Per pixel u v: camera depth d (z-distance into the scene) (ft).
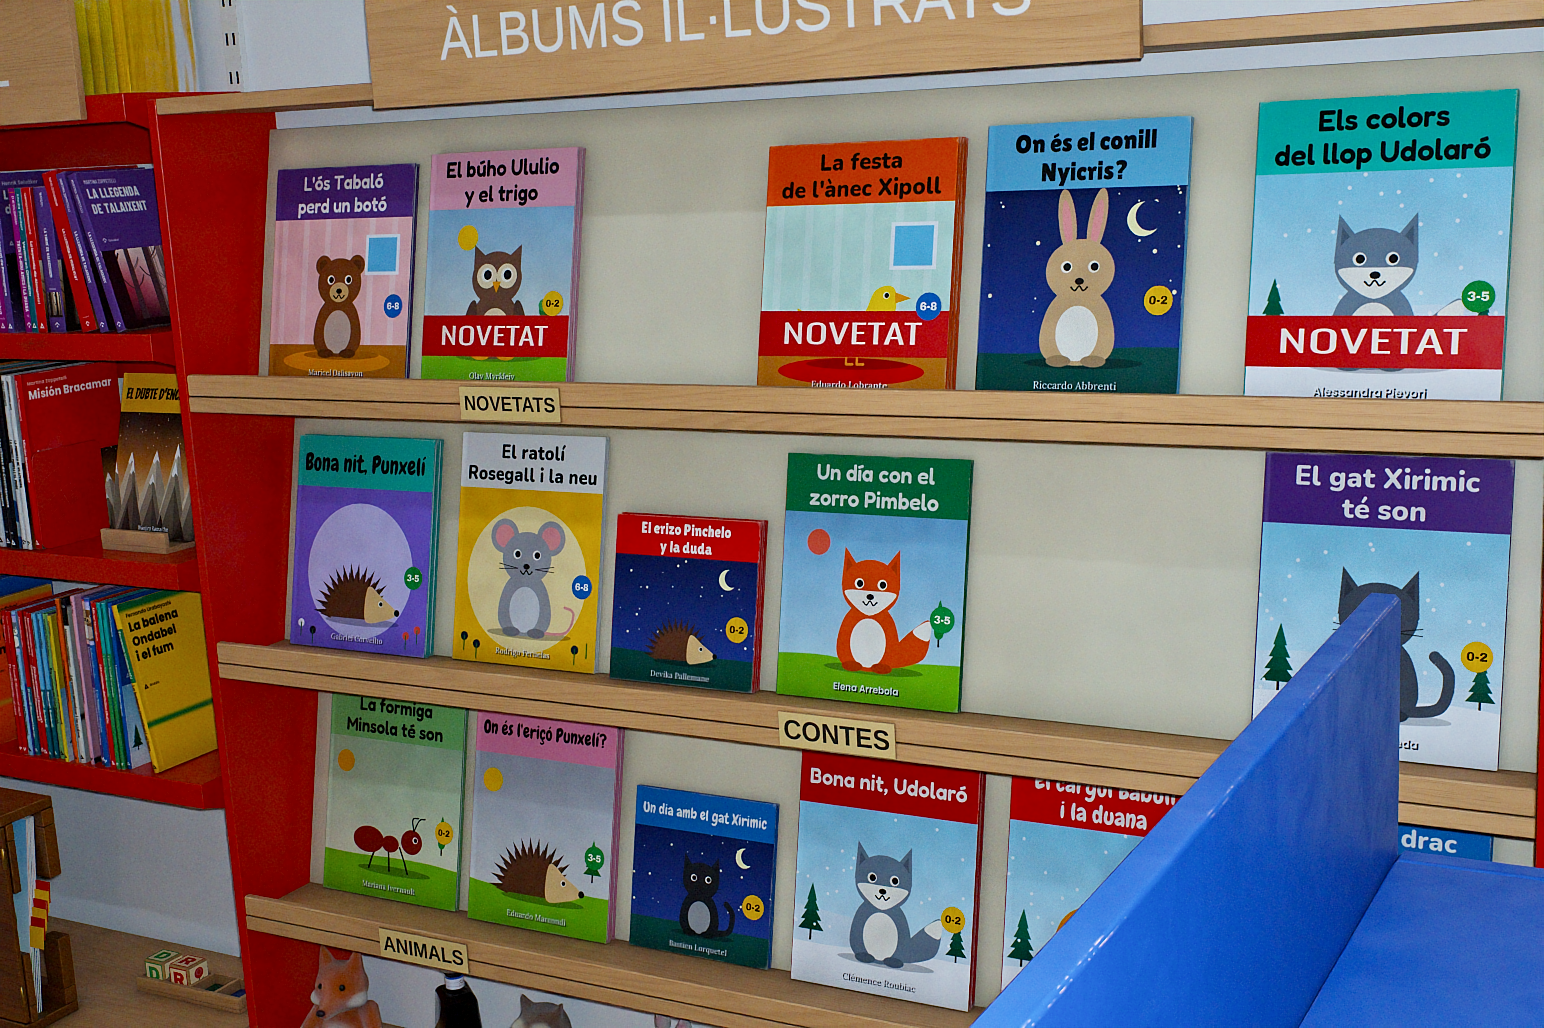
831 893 7.469
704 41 6.486
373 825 8.608
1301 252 6.157
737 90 7.298
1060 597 6.847
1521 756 6.101
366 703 8.637
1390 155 6.029
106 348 8.175
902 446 7.152
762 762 7.693
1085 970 1.936
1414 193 5.992
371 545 8.288
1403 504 6.256
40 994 8.866
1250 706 6.517
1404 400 5.659
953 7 6.039
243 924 8.493
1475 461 6.151
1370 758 3.132
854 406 6.530
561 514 7.850
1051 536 6.866
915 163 6.782
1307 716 2.728
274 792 8.603
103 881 9.968
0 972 8.755
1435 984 2.861
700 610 7.492
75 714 8.775
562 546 7.846
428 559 8.138
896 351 6.803
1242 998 2.488
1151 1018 2.142
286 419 8.550
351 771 8.674
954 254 6.729
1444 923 3.070
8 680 9.191
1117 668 6.743
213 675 8.278
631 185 7.458
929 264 6.749
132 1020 8.858
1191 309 6.389
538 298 7.590
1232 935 2.429
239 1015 8.851
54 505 8.732
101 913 10.025
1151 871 2.153
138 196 8.383
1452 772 6.133
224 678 8.297
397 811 8.544
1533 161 5.882
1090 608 6.793
